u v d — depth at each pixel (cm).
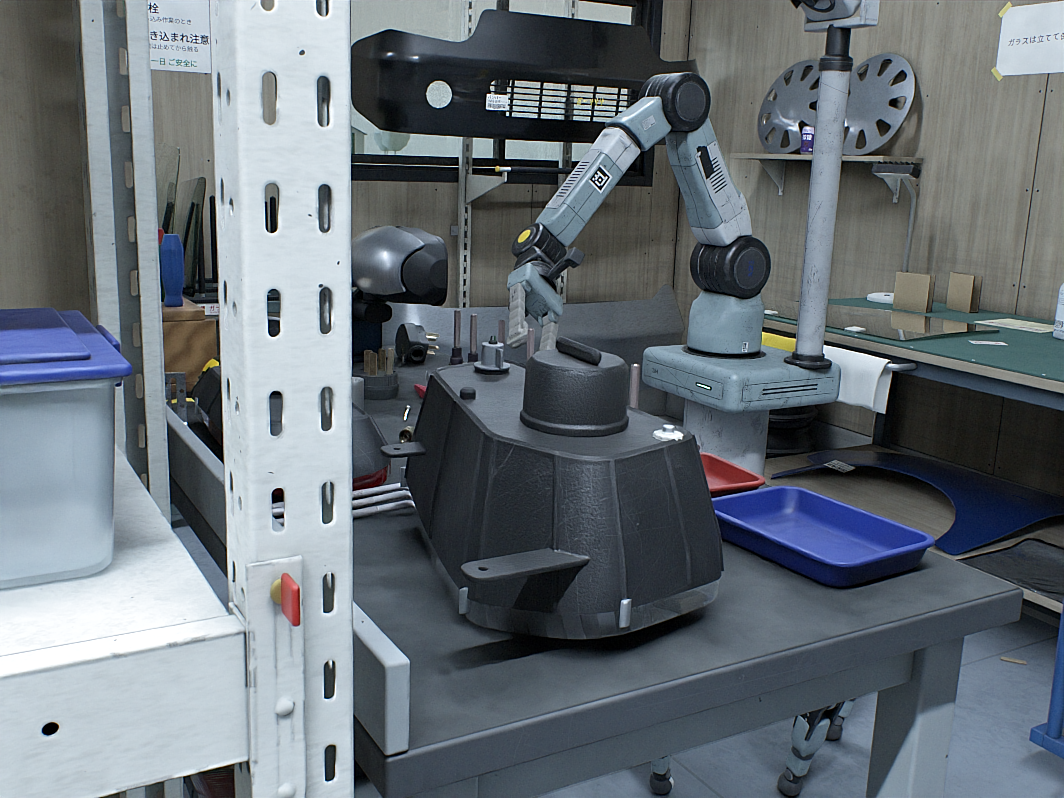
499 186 444.2
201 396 132.0
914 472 325.9
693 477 80.5
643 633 80.7
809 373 198.1
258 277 50.1
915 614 85.9
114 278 93.9
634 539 74.8
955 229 361.3
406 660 62.4
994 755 223.4
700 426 208.9
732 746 223.4
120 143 96.2
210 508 99.3
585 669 74.7
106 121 90.9
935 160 366.0
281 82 48.7
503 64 386.1
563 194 183.4
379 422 141.3
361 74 385.8
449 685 71.8
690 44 475.0
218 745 54.1
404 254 156.8
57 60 97.8
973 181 353.6
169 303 154.2
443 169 432.6
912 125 373.2
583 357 81.3
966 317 331.4
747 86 445.0
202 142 381.4
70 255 101.9
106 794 51.7
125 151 96.6
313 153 50.1
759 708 84.8
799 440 404.4
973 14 348.3
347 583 55.8
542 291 172.1
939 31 360.3
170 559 62.4
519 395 91.6
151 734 52.2
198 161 382.1
